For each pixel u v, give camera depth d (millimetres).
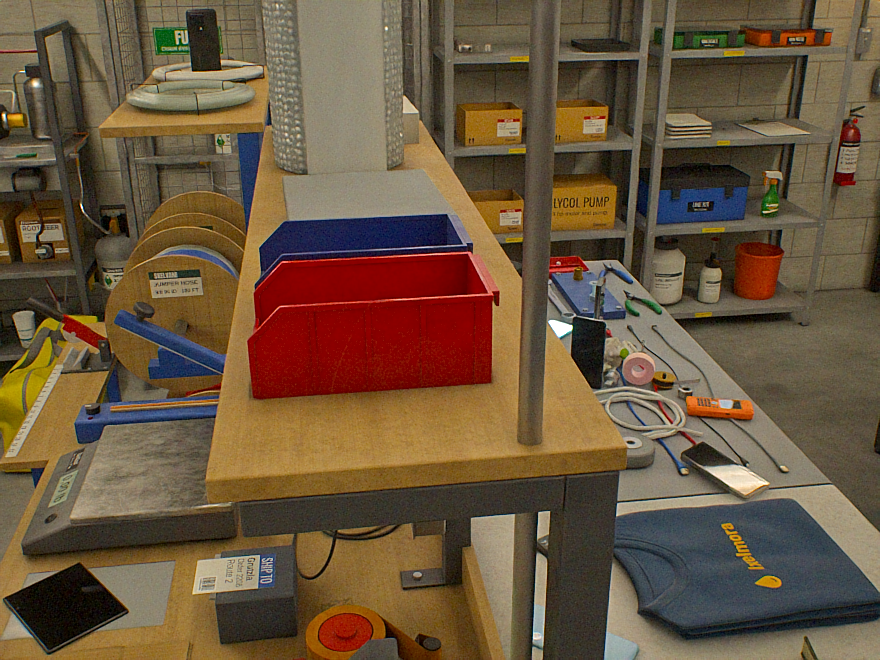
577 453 638
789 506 1541
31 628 1332
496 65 4307
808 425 3672
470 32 4231
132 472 1573
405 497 633
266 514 623
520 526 672
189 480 1549
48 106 3664
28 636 1325
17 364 3597
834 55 4512
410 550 1502
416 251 804
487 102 4370
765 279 4560
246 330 831
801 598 1330
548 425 669
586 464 642
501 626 1337
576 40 4140
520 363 625
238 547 1513
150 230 2294
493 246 1045
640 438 1768
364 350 704
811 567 1405
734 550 1443
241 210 2516
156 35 3439
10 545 1522
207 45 2180
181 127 1715
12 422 3349
